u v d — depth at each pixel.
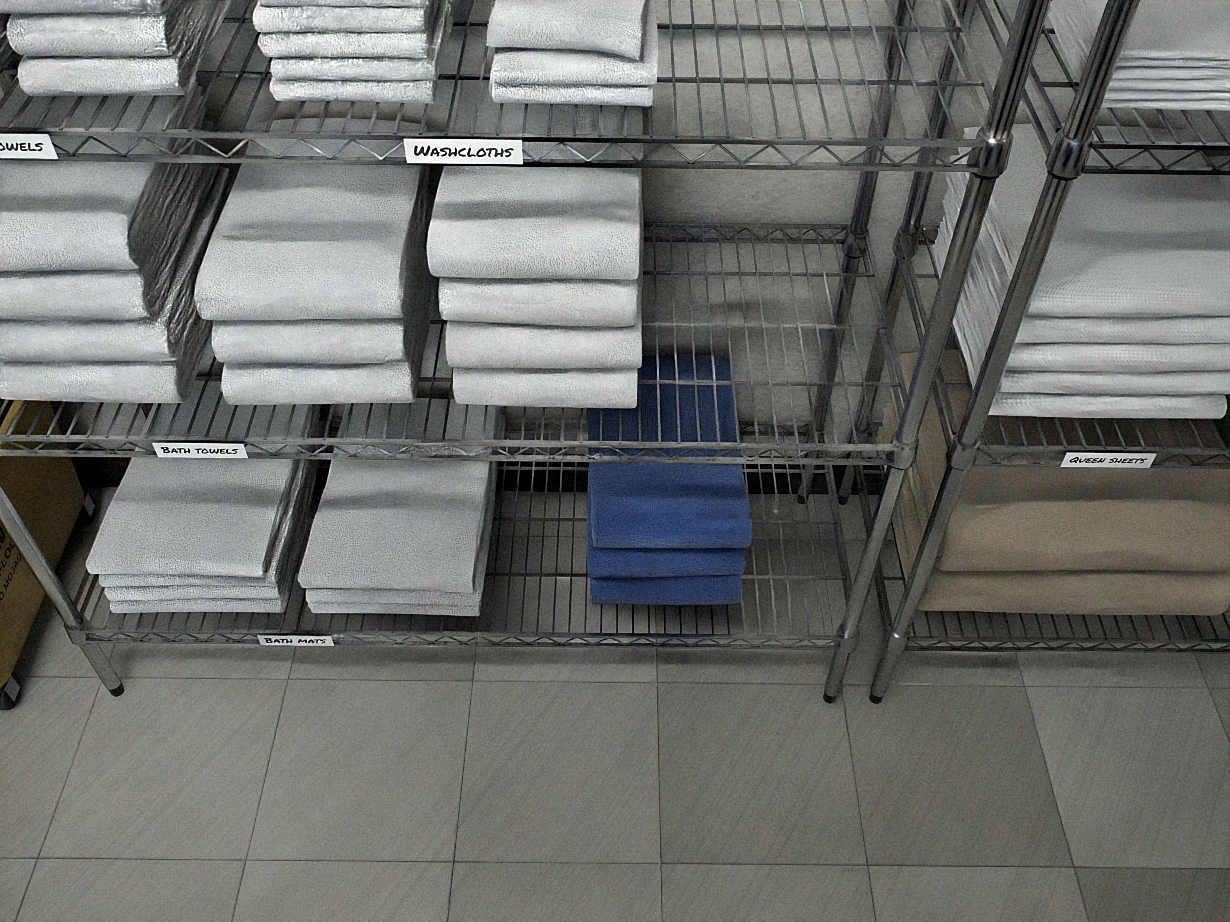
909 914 1.596
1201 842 1.673
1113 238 1.313
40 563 1.553
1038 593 1.633
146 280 1.266
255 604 1.669
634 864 1.640
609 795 1.712
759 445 1.358
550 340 1.296
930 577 1.638
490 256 1.201
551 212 1.219
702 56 1.471
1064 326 1.278
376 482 1.743
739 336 1.835
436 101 1.521
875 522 1.478
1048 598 1.637
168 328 1.322
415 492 1.728
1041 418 1.686
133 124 1.333
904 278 1.619
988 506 1.576
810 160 1.587
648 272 1.582
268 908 1.592
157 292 1.298
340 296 1.252
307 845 1.654
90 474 2.086
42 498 1.815
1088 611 1.658
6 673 1.727
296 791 1.711
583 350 1.300
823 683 1.848
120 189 1.242
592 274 1.219
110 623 1.911
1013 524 1.556
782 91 1.508
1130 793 1.724
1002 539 1.552
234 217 1.329
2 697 1.759
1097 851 1.662
